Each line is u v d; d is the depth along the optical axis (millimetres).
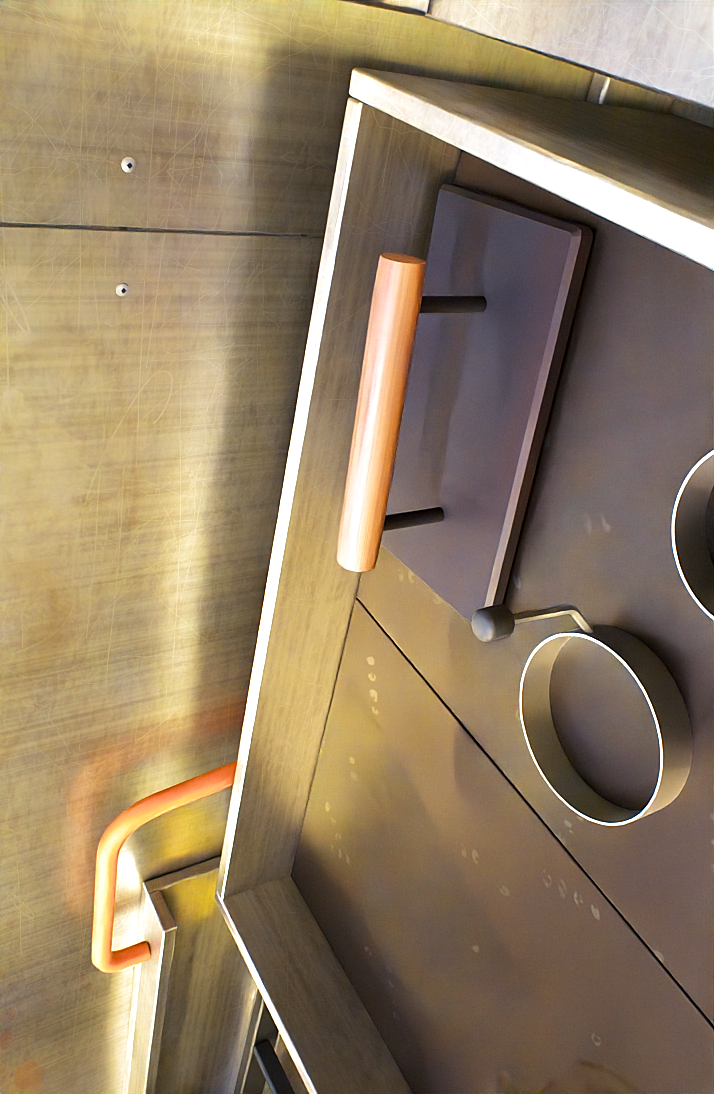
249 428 550
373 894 629
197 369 509
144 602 585
